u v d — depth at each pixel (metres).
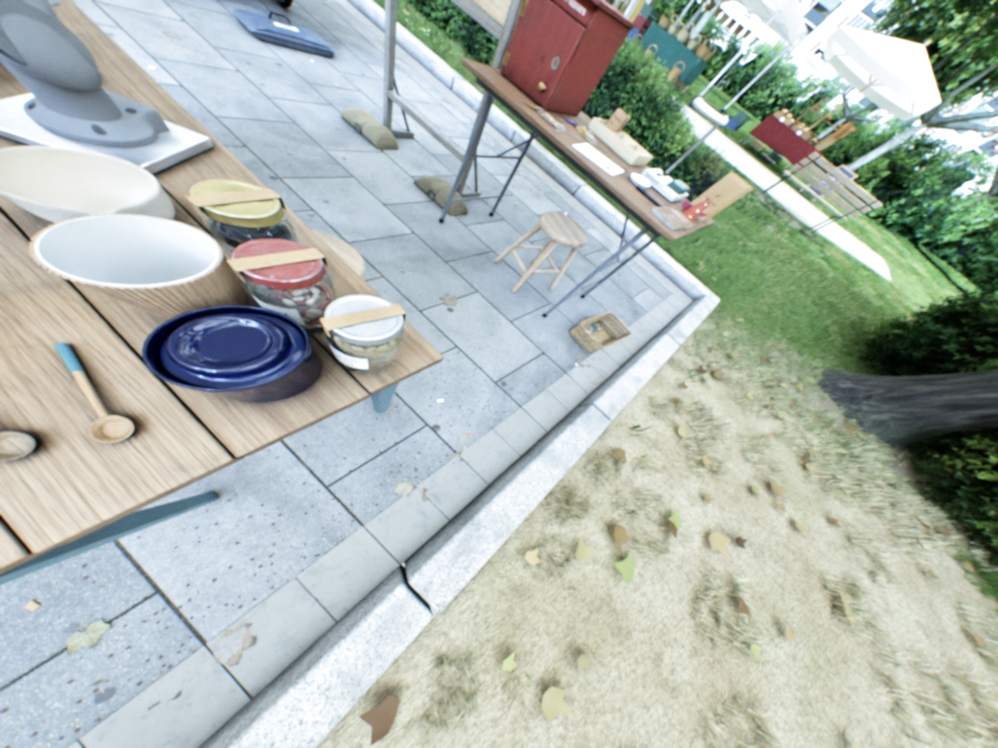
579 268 1.989
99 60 0.406
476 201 1.899
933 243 13.826
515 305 1.542
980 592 1.331
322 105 1.756
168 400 0.253
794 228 4.934
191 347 0.206
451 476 0.981
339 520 0.808
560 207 2.345
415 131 2.039
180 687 0.578
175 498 0.706
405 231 1.493
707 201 0.982
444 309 1.336
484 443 1.086
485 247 1.692
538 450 1.080
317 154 1.521
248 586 0.681
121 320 0.269
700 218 1.101
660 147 2.487
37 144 0.309
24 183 0.263
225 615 0.647
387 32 1.392
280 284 0.229
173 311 0.240
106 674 0.555
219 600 0.654
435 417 1.063
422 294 1.329
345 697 0.586
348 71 2.089
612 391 1.344
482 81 0.962
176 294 0.218
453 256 1.542
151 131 0.354
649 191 1.037
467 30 2.892
